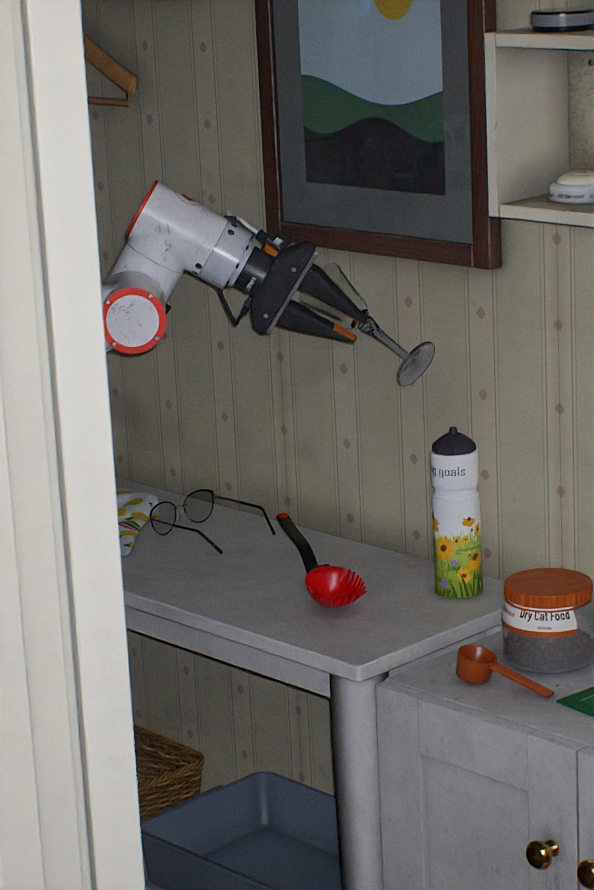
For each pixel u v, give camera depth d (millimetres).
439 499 2758
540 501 2790
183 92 3126
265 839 3184
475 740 2460
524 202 2548
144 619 2925
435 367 2876
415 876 2587
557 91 2588
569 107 2607
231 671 3340
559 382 2722
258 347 3128
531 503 2802
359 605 2776
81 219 1297
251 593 2843
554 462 2758
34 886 1344
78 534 1339
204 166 3128
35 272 1289
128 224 3286
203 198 3145
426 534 2958
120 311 2510
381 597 2802
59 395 1313
